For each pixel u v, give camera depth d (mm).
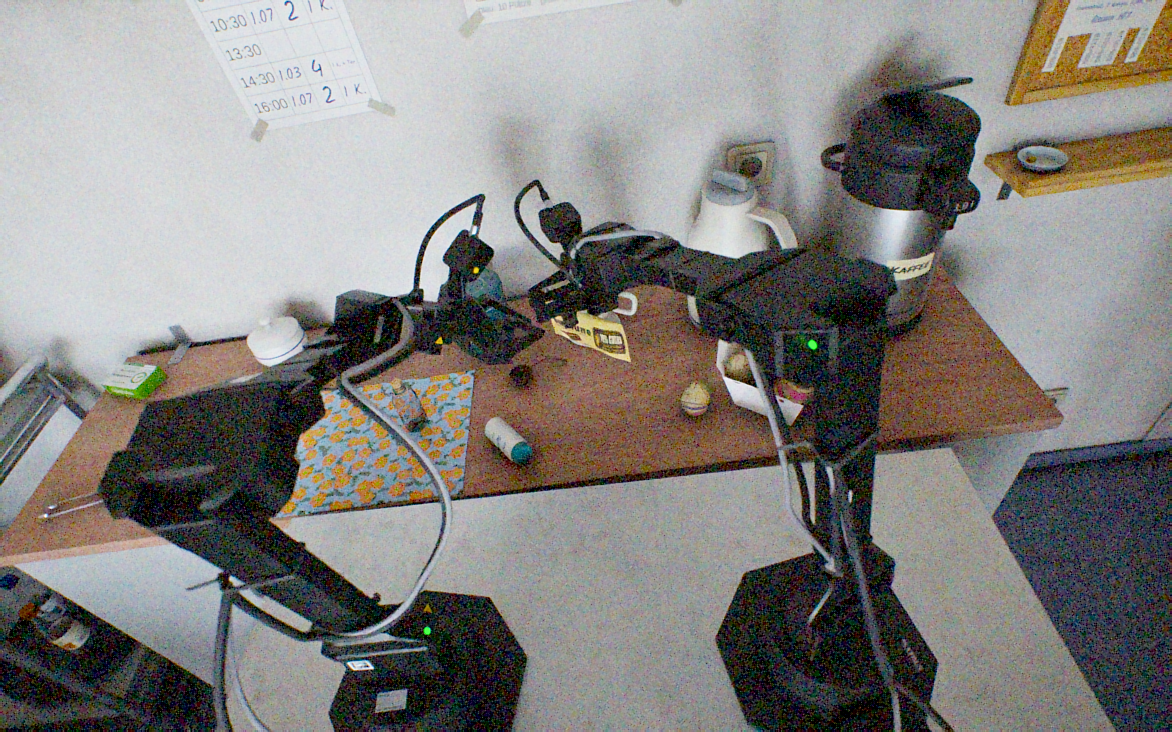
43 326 1209
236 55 891
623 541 766
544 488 887
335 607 468
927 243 877
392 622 494
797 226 1155
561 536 783
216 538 359
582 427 951
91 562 963
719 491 798
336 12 861
